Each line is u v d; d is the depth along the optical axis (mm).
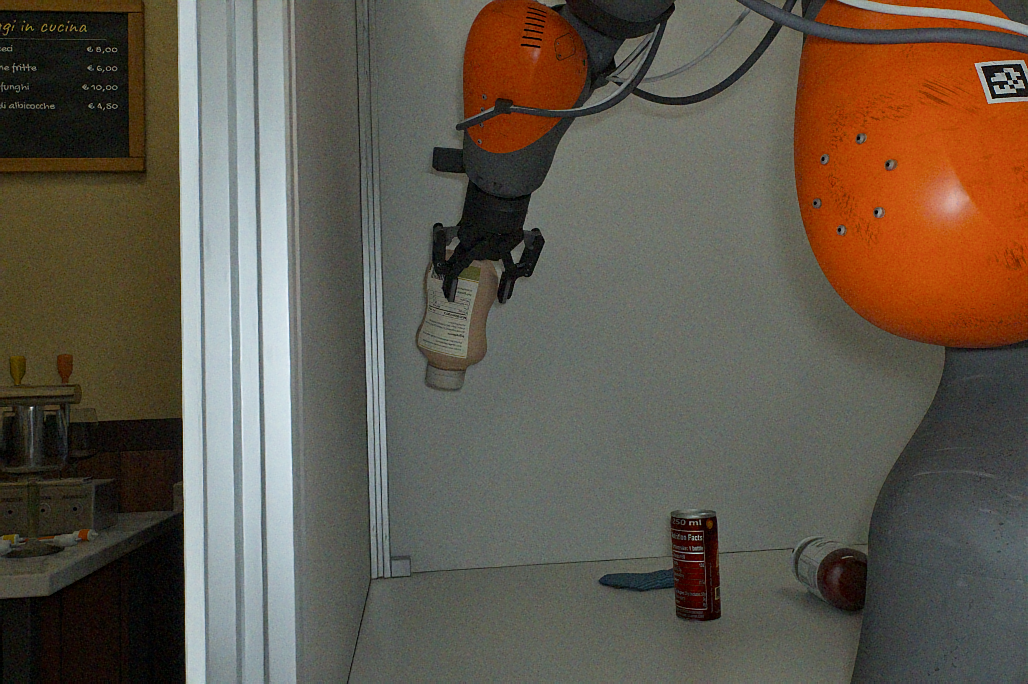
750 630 903
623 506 1313
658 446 1326
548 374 1313
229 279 274
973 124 395
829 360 1370
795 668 778
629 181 1350
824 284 1378
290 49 289
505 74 820
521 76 815
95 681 1601
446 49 1328
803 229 1381
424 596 1113
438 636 925
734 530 1332
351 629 852
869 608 490
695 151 1367
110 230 1660
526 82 817
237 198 282
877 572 480
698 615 940
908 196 403
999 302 411
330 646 644
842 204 431
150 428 1643
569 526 1300
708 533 946
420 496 1276
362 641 916
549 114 812
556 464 1304
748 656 817
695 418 1337
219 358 271
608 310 1331
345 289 907
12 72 1647
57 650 1597
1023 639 401
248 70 286
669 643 868
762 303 1363
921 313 429
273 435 272
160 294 1663
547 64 811
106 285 1652
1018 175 389
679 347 1341
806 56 503
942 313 423
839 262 444
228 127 277
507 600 1074
